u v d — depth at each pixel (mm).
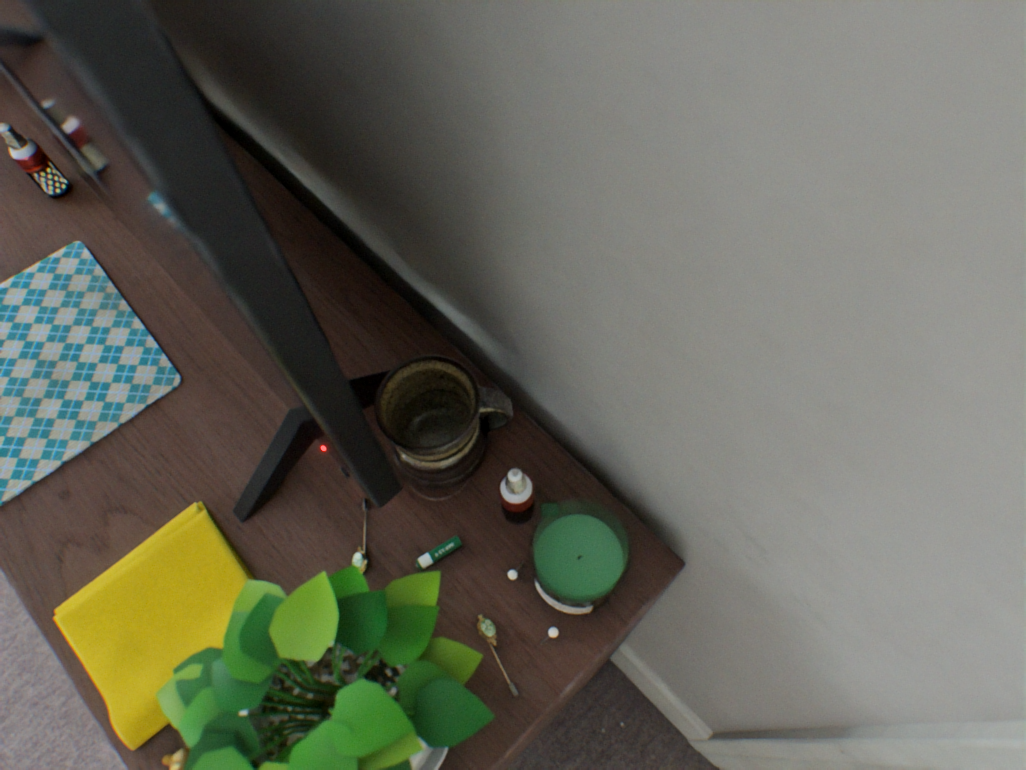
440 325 808
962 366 284
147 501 678
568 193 421
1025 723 422
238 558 652
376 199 687
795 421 399
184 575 640
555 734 1359
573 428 696
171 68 229
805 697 705
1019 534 323
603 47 318
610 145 361
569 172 405
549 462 689
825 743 696
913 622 447
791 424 404
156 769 579
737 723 1010
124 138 235
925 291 273
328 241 809
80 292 781
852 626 518
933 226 252
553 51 345
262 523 667
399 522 666
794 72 254
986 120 215
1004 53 200
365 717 397
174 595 634
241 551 656
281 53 621
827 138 261
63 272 793
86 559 655
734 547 588
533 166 430
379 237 762
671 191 349
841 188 271
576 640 617
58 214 833
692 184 334
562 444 758
